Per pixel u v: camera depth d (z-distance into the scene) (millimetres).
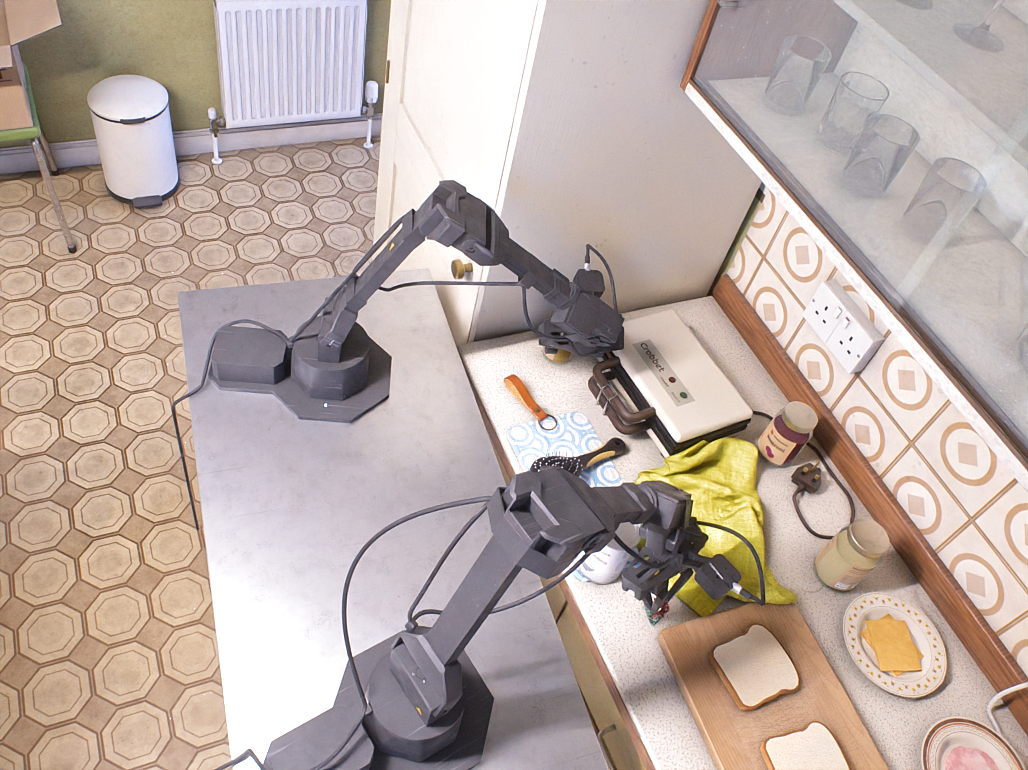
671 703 1223
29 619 2006
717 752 1168
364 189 3228
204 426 1356
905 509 1446
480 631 1218
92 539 2162
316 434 1384
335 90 3142
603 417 1543
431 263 1790
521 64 1218
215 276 2814
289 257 2929
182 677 1986
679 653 1253
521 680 1183
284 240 2978
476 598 924
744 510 1414
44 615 2018
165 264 2809
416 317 1588
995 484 1273
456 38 1437
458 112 1492
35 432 2328
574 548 854
